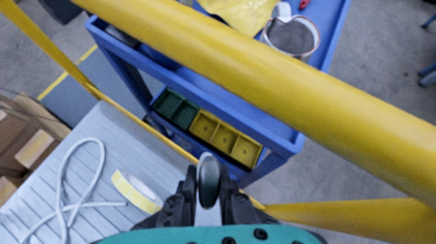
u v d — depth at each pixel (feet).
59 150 1.475
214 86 1.119
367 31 5.535
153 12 0.259
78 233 1.246
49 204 1.314
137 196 0.994
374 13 5.886
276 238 0.216
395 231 0.318
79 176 1.397
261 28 1.289
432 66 4.574
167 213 0.295
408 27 5.649
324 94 0.206
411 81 4.796
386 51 5.215
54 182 1.376
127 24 0.285
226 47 0.233
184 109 2.329
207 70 0.254
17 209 1.297
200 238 0.213
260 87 0.226
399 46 5.307
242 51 0.229
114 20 0.295
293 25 0.933
